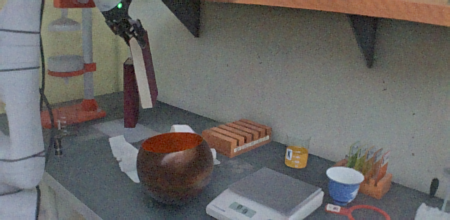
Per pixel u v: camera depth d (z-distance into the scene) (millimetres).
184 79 1564
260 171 965
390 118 1025
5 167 660
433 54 916
